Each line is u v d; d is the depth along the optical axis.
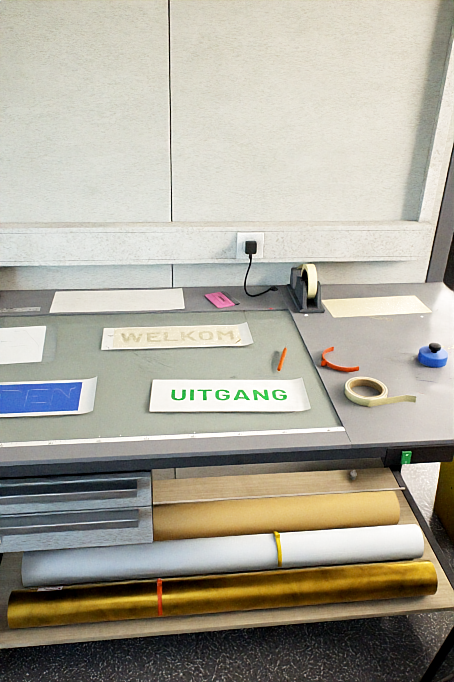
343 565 1.937
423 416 1.415
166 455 1.274
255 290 2.006
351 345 1.701
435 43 1.745
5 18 1.594
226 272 2.013
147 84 1.710
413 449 1.340
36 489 1.334
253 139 1.816
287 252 1.943
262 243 1.908
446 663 1.851
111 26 1.631
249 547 1.861
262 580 1.756
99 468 1.270
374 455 1.340
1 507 1.368
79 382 1.493
